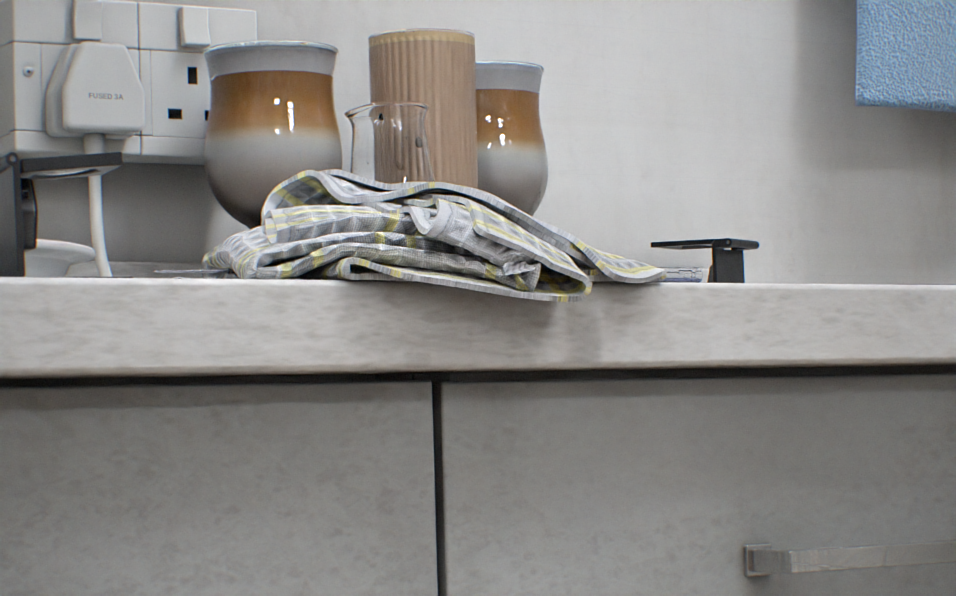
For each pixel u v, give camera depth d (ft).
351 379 3.248
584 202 5.033
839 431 3.597
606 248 5.055
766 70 5.306
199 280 2.983
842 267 5.384
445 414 3.245
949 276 5.548
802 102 5.353
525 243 3.138
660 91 5.152
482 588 3.259
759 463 3.516
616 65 5.097
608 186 5.067
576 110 5.037
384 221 3.164
